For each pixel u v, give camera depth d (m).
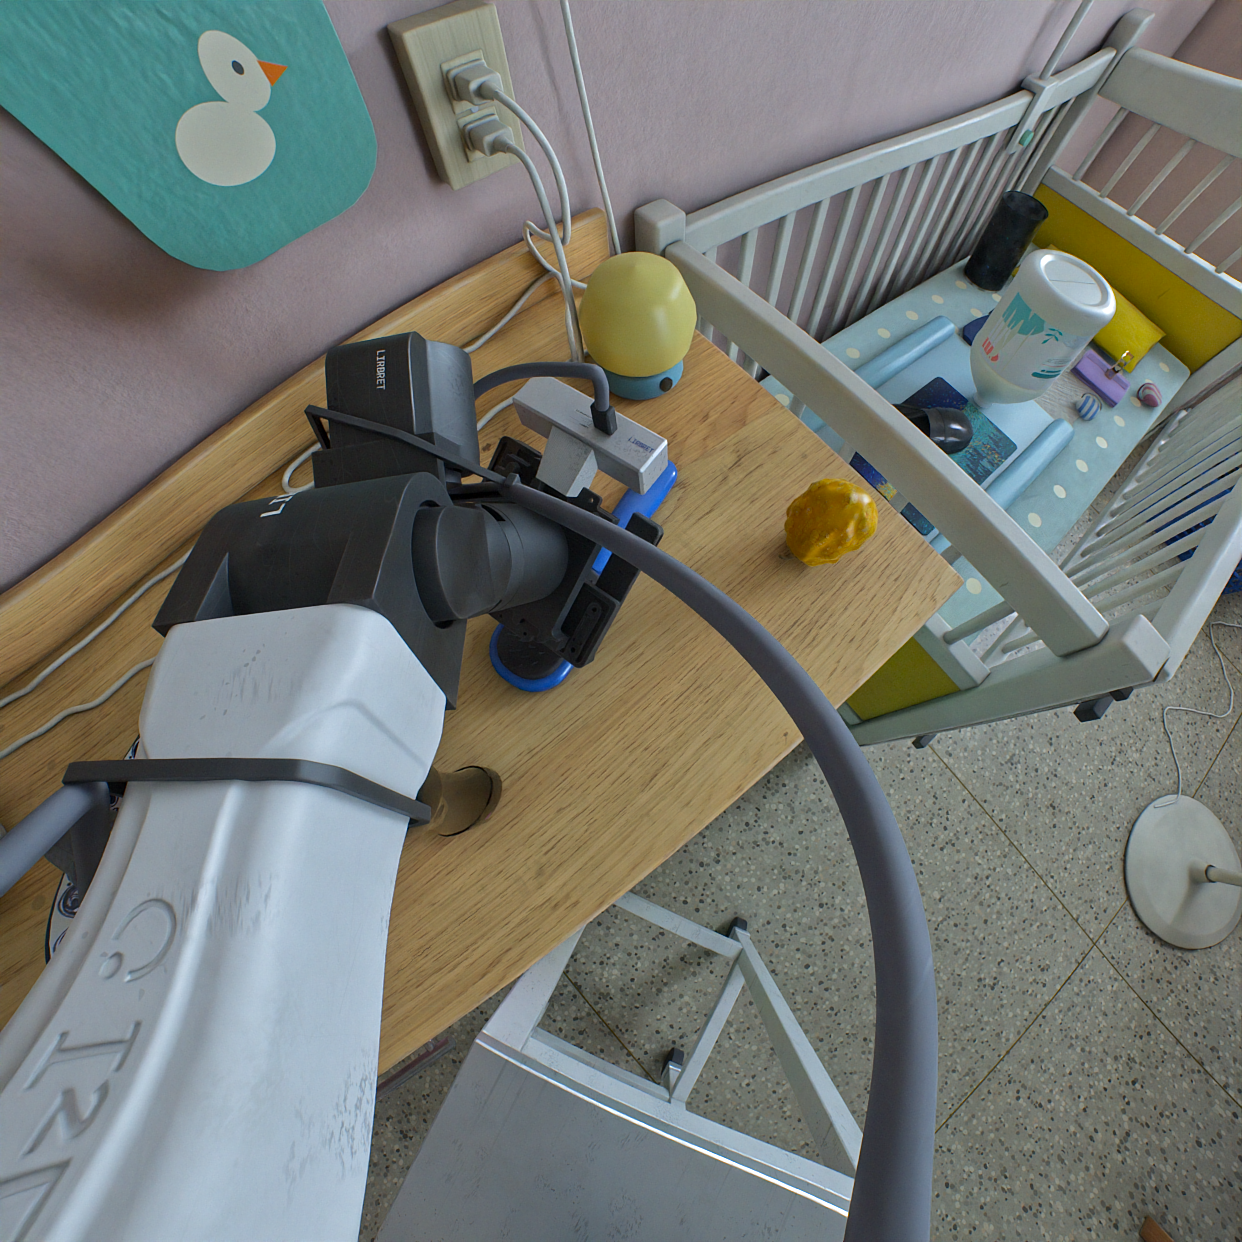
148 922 0.072
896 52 0.530
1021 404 0.892
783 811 1.190
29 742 0.376
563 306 0.525
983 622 0.519
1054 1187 0.904
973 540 0.454
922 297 1.003
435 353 0.201
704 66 0.420
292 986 0.077
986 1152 0.925
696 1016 1.044
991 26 0.589
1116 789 1.184
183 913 0.073
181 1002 0.066
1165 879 1.070
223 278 0.320
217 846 0.081
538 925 0.344
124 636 0.409
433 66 0.280
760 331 0.511
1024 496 0.847
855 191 0.679
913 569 0.429
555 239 0.362
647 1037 1.029
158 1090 0.060
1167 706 1.252
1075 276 0.623
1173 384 0.955
